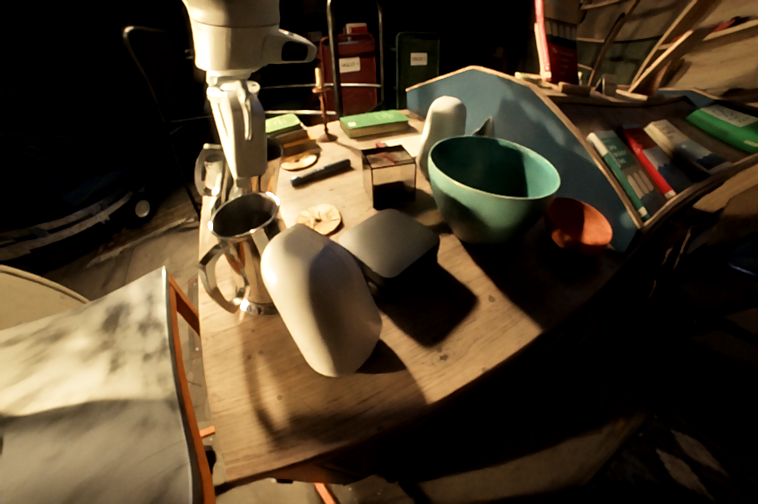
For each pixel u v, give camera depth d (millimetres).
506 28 2773
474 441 873
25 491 187
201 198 2068
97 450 197
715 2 1691
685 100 828
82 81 2981
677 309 881
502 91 520
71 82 2820
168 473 184
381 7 975
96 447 199
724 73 1700
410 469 814
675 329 889
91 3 7690
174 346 303
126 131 3613
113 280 1426
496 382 443
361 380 278
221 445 216
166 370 259
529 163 402
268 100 4277
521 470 762
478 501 701
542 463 765
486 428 905
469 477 773
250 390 265
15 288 861
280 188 547
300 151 663
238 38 193
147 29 995
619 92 786
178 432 210
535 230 441
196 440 226
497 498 700
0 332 292
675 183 476
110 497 177
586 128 493
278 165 363
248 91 214
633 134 523
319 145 691
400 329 321
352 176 569
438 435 643
